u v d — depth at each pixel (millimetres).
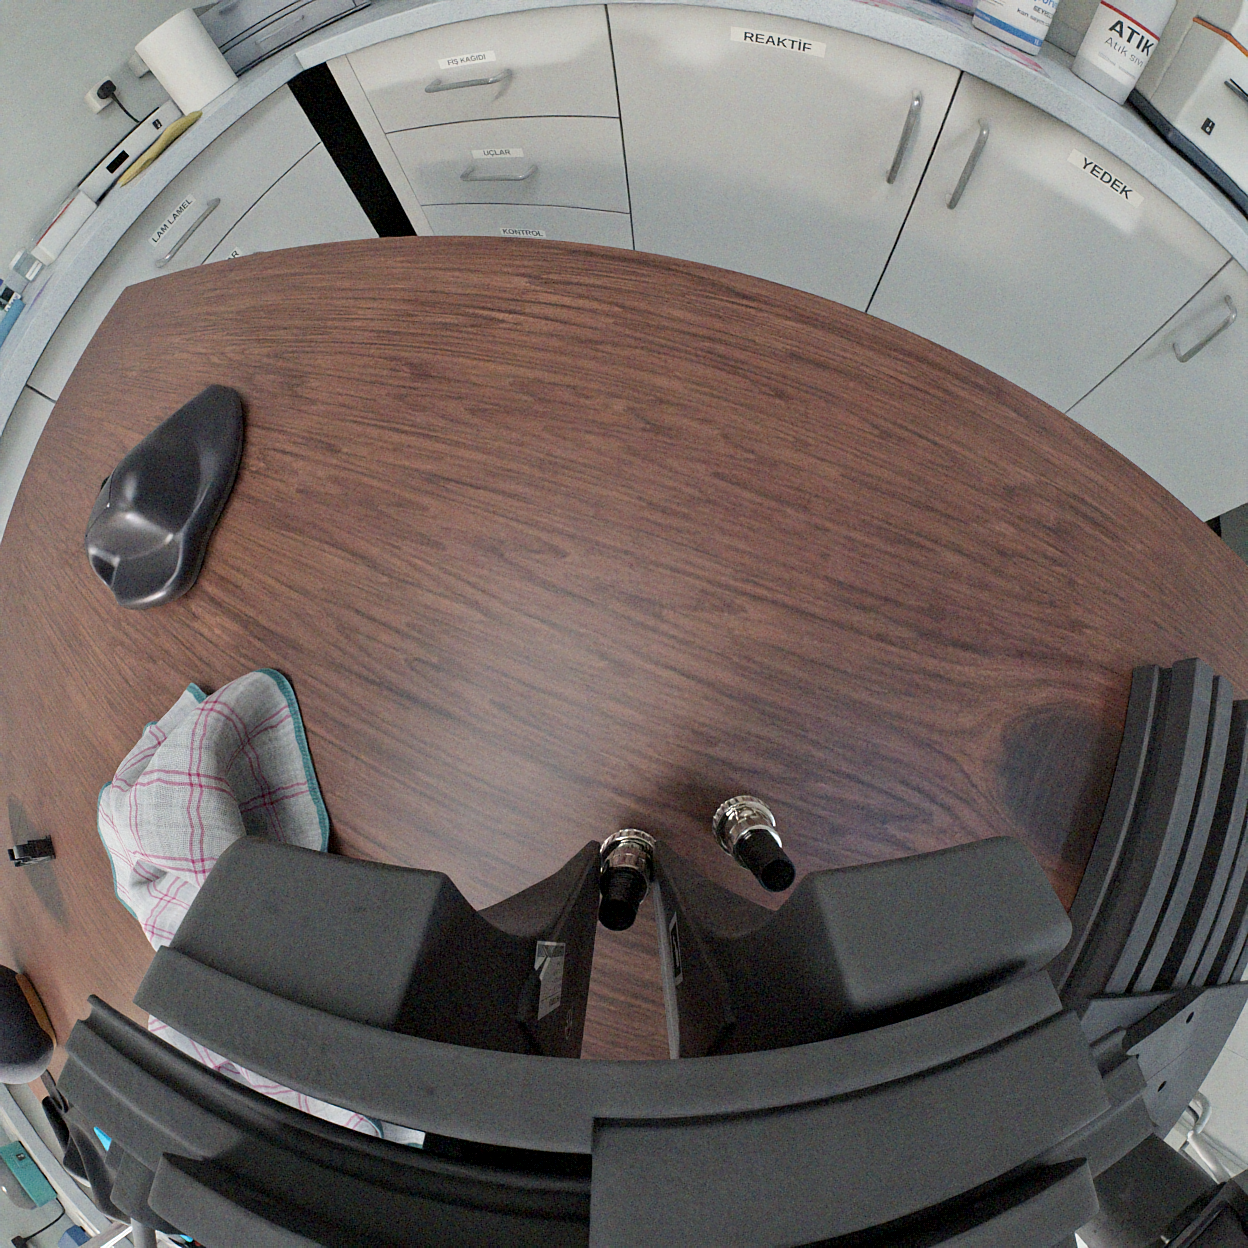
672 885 86
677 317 182
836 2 184
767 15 239
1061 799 132
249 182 432
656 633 160
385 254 213
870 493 161
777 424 169
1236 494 389
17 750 193
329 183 571
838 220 502
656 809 150
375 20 271
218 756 133
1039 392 579
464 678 164
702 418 172
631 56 343
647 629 161
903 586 154
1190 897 86
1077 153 205
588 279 191
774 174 470
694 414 173
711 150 466
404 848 155
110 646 189
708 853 146
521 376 184
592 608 164
